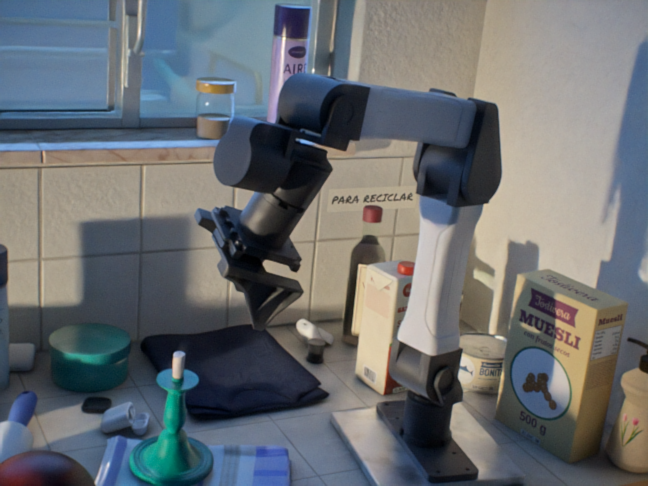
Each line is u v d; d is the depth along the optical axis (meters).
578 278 1.544
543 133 1.596
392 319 1.479
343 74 1.691
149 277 1.604
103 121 1.601
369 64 1.653
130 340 1.489
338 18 1.693
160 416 1.406
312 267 1.726
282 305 1.119
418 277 1.271
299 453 1.343
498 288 1.731
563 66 1.543
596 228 1.501
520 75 1.639
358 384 1.551
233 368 1.538
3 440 1.215
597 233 1.500
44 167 1.481
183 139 1.583
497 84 1.696
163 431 1.241
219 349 1.595
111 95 1.622
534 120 1.614
